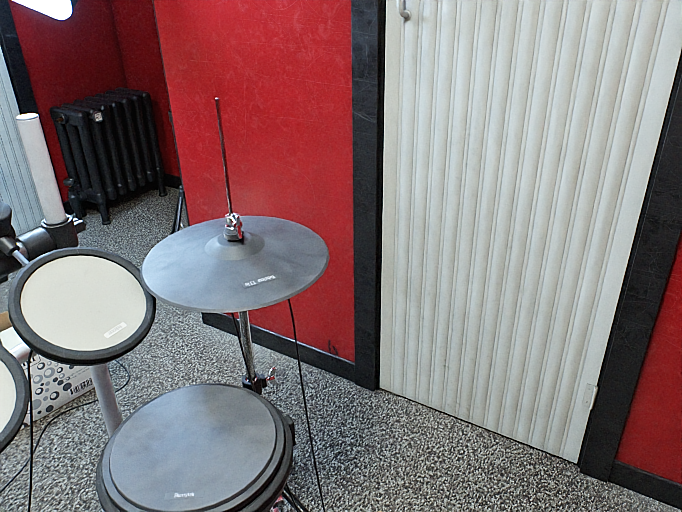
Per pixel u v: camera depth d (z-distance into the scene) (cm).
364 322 175.7
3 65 257.3
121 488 77.7
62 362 91.5
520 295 146.2
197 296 94.0
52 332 92.5
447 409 175.8
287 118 159.7
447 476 158.4
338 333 185.9
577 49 115.8
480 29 123.6
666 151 114.0
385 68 138.5
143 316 100.9
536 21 117.4
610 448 150.1
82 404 184.1
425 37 130.4
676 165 114.1
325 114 152.8
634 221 124.3
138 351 206.8
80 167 282.7
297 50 148.8
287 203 173.1
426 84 135.0
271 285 96.0
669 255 122.1
